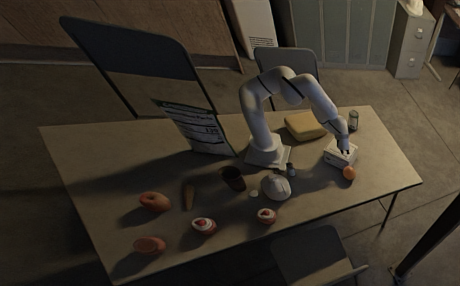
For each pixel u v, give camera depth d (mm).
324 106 958
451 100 3460
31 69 1439
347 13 2240
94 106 1504
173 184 912
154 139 945
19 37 1324
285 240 1250
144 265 785
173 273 1349
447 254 2277
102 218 786
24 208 1199
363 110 1538
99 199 801
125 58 1032
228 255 1499
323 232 1358
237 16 1876
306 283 1229
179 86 1793
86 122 1453
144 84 1689
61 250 1197
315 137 1280
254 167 1076
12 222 1163
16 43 1335
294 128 1170
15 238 1147
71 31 915
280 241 1237
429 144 2829
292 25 2077
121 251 774
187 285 1355
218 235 910
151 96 1677
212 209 936
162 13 1542
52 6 1302
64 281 1160
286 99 883
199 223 838
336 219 1919
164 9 1532
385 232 2072
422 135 2839
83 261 1215
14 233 1152
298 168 1170
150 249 763
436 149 2849
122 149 886
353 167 1320
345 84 2606
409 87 3123
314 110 992
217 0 1631
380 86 2863
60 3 1308
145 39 1014
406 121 2813
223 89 1942
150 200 812
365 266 1013
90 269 1214
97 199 799
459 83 3780
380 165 1413
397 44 2751
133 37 995
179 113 833
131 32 982
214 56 1916
